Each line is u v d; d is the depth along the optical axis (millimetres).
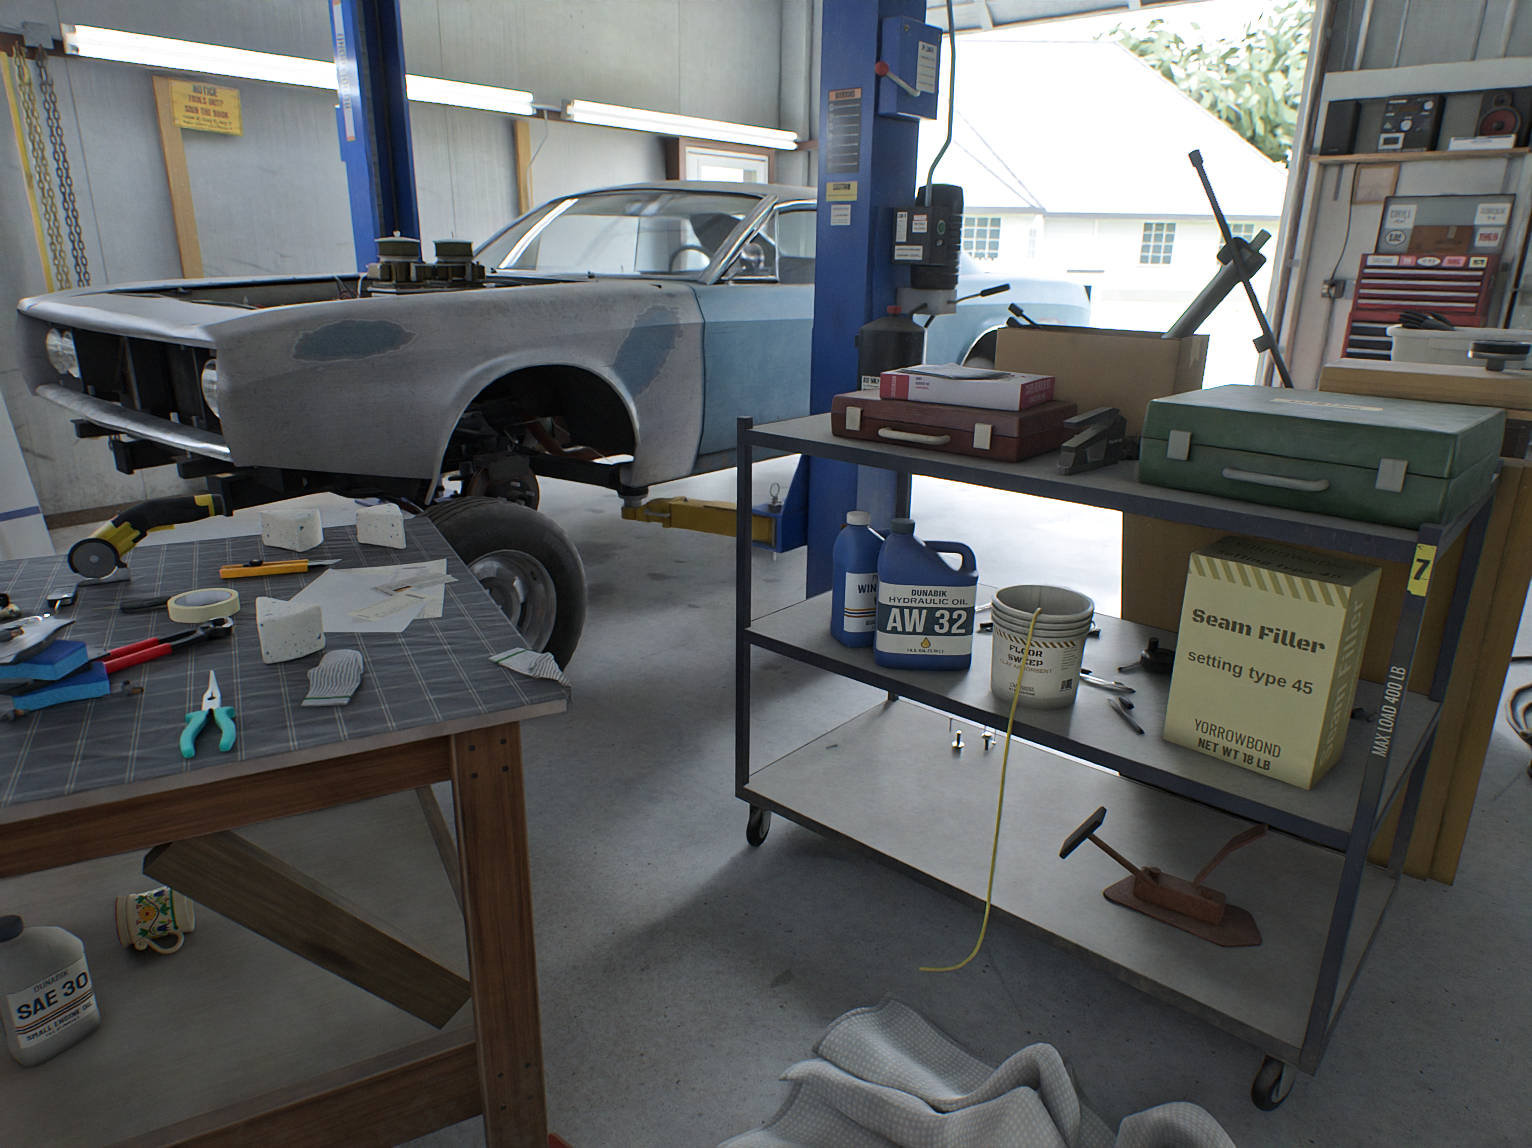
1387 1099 1698
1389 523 1406
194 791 1169
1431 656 2034
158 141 4913
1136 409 1994
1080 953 1831
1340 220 5784
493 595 2963
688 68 7322
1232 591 1609
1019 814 2256
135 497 5178
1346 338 5449
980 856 2096
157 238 4995
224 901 1262
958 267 3160
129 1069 1431
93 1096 1385
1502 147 4998
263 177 5304
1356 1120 1655
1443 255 5095
